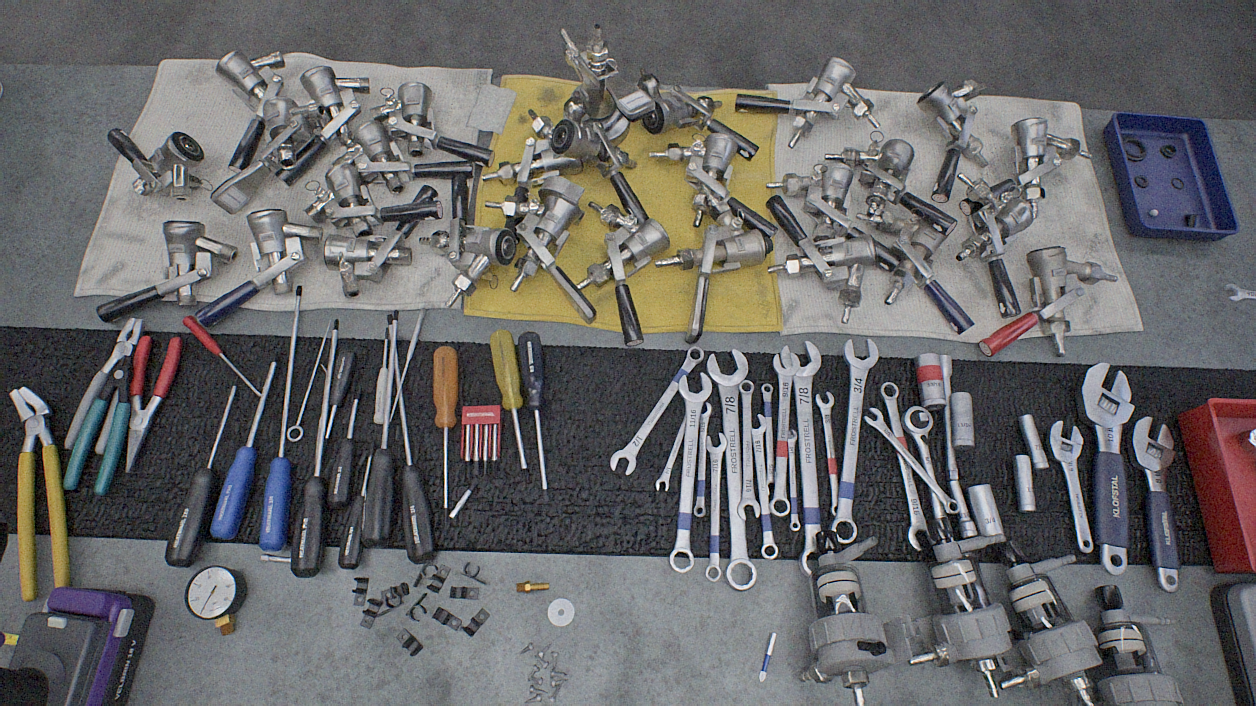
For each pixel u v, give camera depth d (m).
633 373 0.852
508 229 0.853
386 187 0.936
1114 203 0.979
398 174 0.921
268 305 0.868
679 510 0.785
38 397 0.798
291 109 0.912
